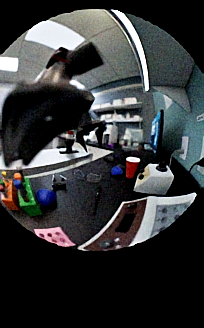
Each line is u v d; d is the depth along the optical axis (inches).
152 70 6.22
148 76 7.86
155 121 19.90
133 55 30.67
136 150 38.32
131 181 10.93
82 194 7.80
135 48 3.78
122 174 14.03
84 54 2.74
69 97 2.03
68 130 4.68
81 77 68.16
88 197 7.31
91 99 9.82
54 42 18.21
